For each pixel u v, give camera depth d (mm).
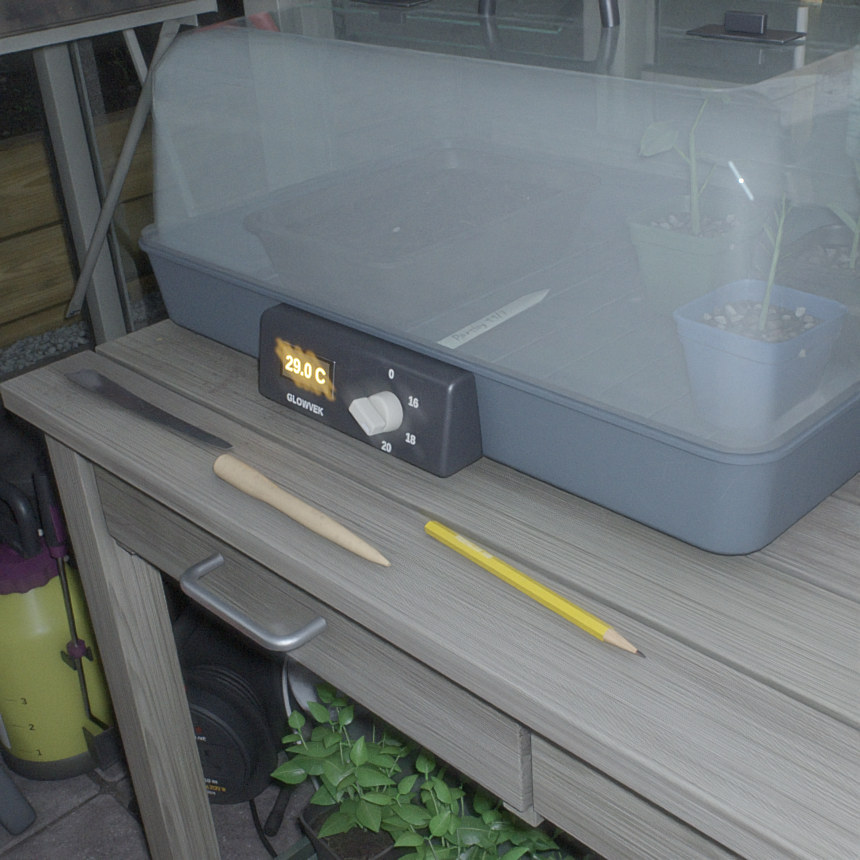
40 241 2881
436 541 625
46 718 1561
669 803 475
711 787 463
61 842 1514
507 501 655
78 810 1561
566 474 635
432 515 652
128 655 926
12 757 1609
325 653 690
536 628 556
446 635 556
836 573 578
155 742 974
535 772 587
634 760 481
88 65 3492
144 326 2992
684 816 471
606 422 593
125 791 1586
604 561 599
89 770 1618
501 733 588
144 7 1249
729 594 569
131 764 1013
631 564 595
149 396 801
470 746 614
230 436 743
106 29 1295
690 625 550
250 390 799
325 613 671
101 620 929
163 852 1044
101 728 1611
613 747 487
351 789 1046
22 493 1459
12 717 1565
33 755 1592
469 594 583
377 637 639
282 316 739
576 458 623
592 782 556
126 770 1620
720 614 556
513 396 636
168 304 878
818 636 537
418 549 620
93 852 1496
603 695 513
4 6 1146
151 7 1255
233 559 729
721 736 486
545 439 634
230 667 1524
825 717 492
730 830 455
